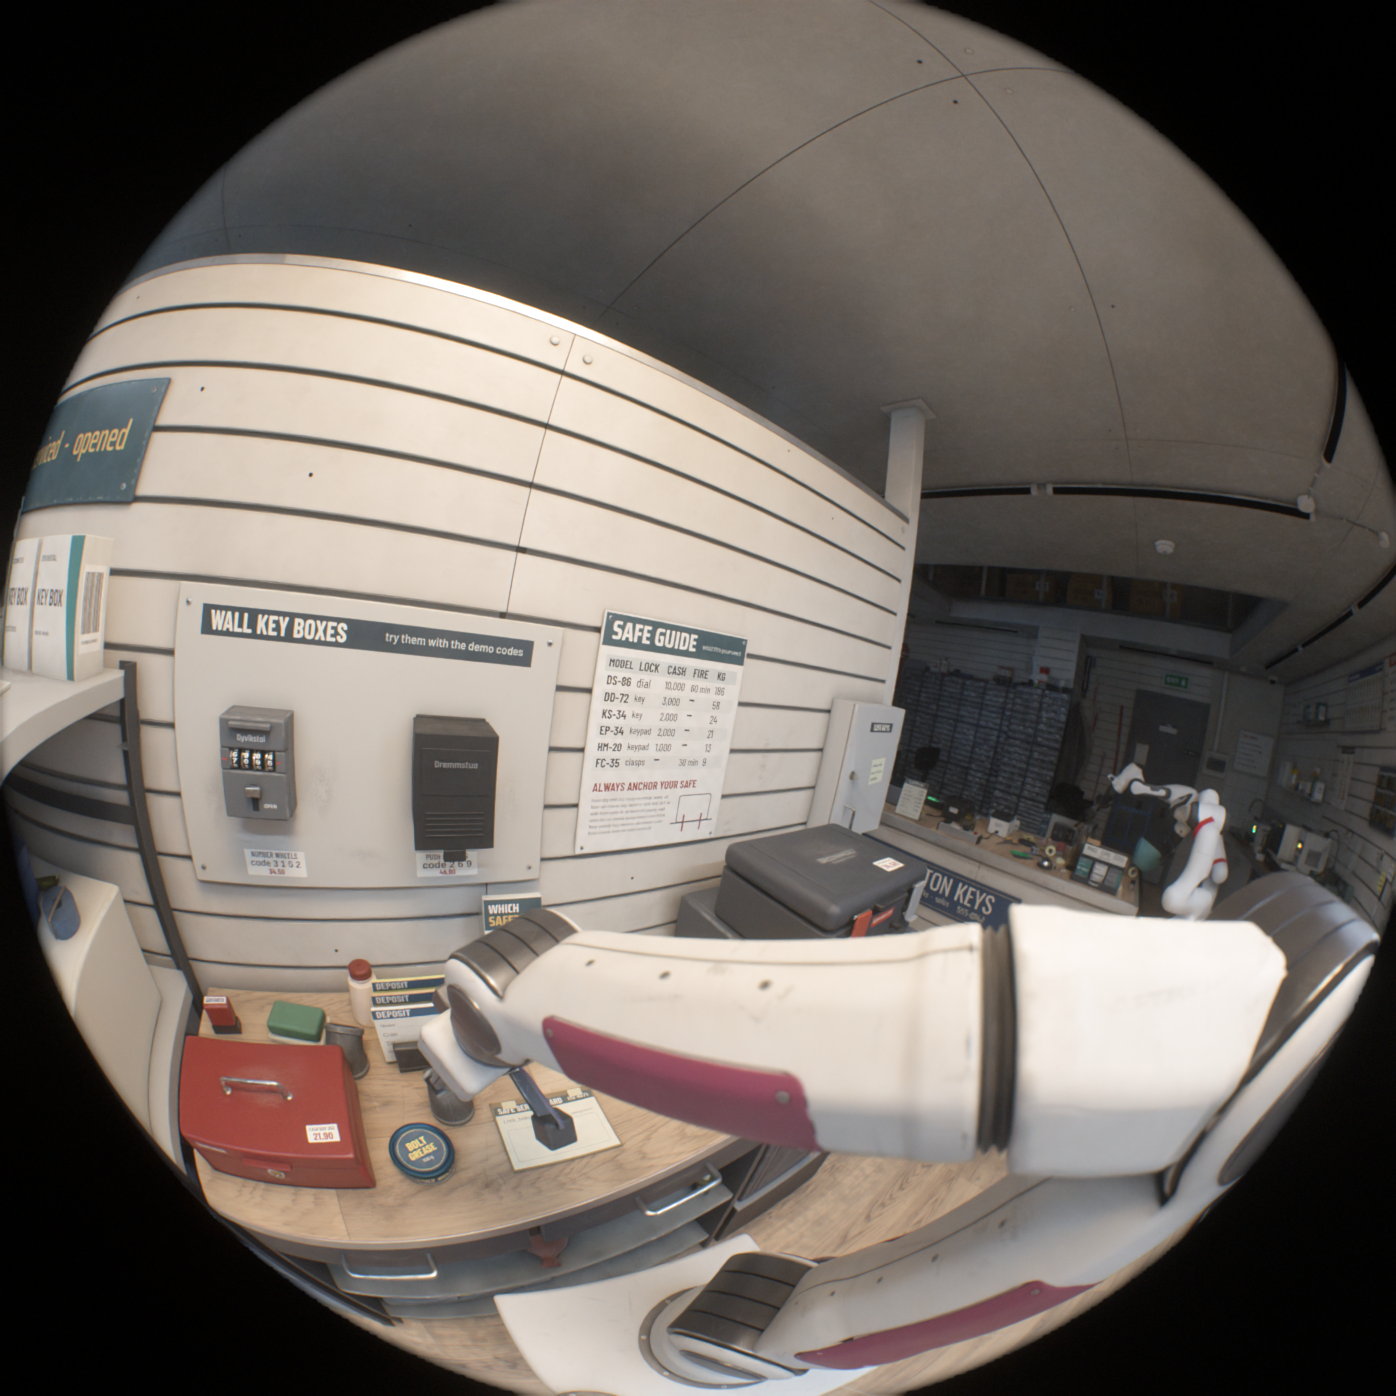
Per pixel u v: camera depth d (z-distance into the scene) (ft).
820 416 4.781
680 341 3.719
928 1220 2.237
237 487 1.140
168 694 1.065
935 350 3.021
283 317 1.003
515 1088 1.537
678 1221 1.724
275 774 1.296
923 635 19.662
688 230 2.228
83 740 0.684
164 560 0.959
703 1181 1.985
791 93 0.949
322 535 1.460
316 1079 0.927
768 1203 2.479
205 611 1.120
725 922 2.718
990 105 0.608
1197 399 1.855
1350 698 2.829
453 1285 0.772
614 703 2.514
